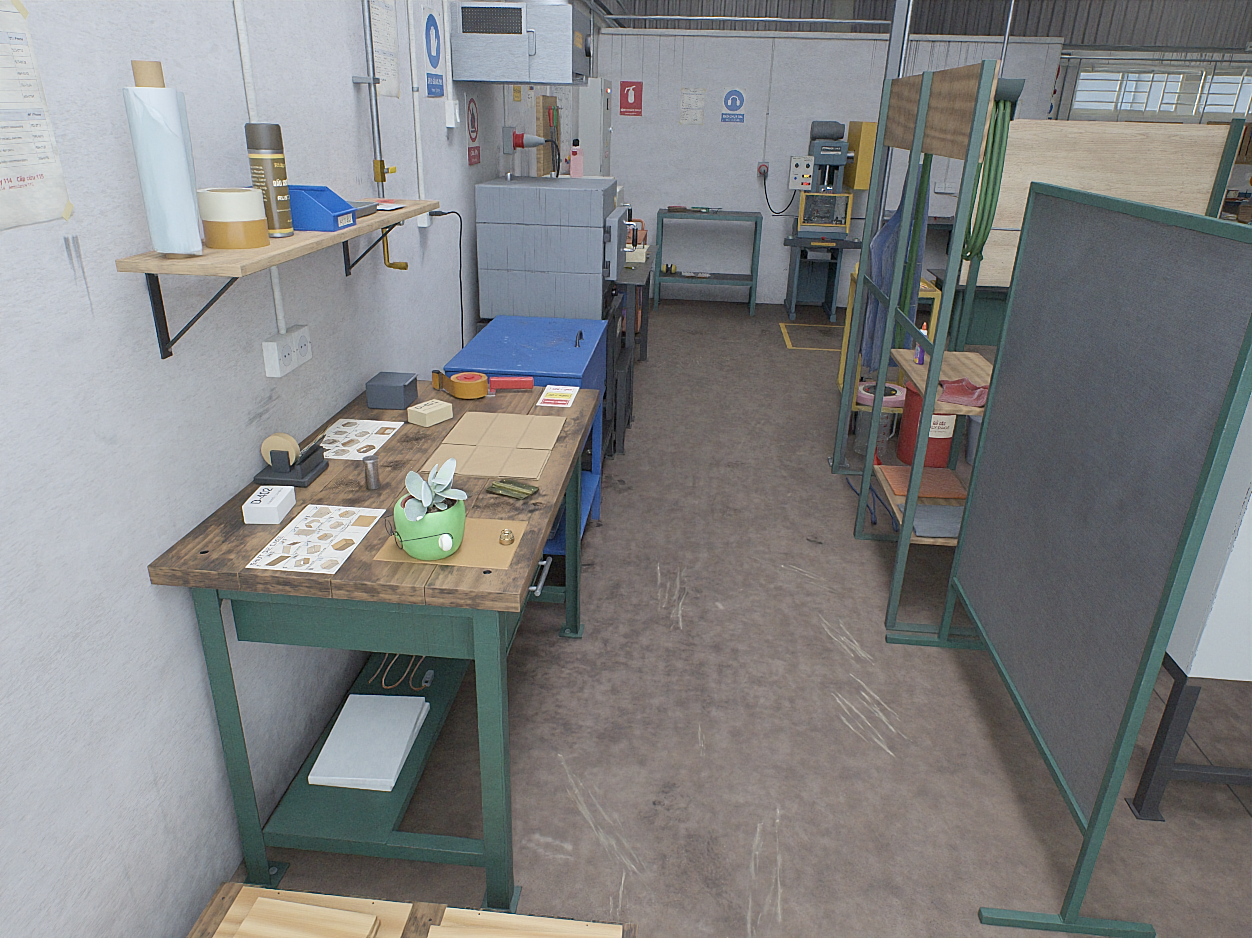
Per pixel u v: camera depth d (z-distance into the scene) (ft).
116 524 4.788
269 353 6.289
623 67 23.917
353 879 6.330
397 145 8.791
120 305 4.711
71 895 4.606
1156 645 5.115
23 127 3.963
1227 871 6.609
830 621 9.736
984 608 8.077
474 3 10.171
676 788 7.268
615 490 12.938
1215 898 6.375
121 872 5.020
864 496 11.425
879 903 6.257
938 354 8.369
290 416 6.797
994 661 7.648
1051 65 22.896
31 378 4.108
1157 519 5.222
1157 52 32.813
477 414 7.659
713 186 24.920
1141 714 5.312
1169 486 5.114
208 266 4.488
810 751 7.735
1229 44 32.877
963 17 33.407
